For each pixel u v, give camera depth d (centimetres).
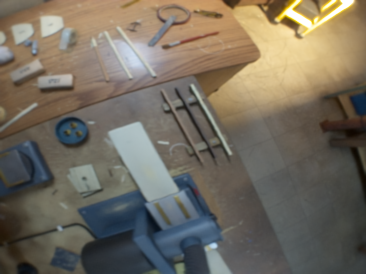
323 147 143.9
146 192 29.1
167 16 47.0
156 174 29.4
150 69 44.9
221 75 61.5
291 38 144.9
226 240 38.4
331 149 145.3
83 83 43.3
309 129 142.2
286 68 141.7
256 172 133.7
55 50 42.3
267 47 140.2
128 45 45.2
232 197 38.9
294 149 139.2
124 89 44.7
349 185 148.0
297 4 120.3
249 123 134.3
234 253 38.5
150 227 27.0
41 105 41.6
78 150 34.9
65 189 34.1
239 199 39.1
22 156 29.4
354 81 154.4
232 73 63.1
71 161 34.6
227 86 133.1
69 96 42.7
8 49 37.5
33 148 31.2
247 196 39.4
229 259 38.3
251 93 135.6
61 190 34.0
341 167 146.7
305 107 142.5
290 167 138.1
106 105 36.0
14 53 40.5
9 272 30.6
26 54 41.1
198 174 38.0
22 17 40.8
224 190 38.7
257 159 134.1
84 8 43.6
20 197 32.5
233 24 49.9
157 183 29.4
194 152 37.3
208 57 48.1
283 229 136.0
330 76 149.2
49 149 34.0
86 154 35.1
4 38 39.6
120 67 44.7
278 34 142.9
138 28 45.7
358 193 149.9
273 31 142.4
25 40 40.8
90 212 33.5
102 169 35.4
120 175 35.8
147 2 46.4
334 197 144.7
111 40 43.9
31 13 41.2
